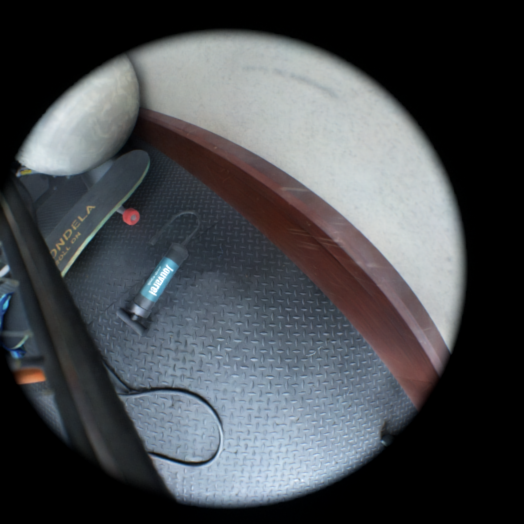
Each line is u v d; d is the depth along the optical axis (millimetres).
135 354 349
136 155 433
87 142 318
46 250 122
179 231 471
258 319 375
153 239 444
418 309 183
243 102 234
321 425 270
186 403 307
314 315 372
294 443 258
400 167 125
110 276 426
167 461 237
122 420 82
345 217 250
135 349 353
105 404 83
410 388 239
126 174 429
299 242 351
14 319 260
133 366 337
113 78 231
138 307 340
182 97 327
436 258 136
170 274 386
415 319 178
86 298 402
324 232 254
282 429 276
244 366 337
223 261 432
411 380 230
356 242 232
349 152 171
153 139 608
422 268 164
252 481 220
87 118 259
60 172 361
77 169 393
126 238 471
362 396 284
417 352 182
